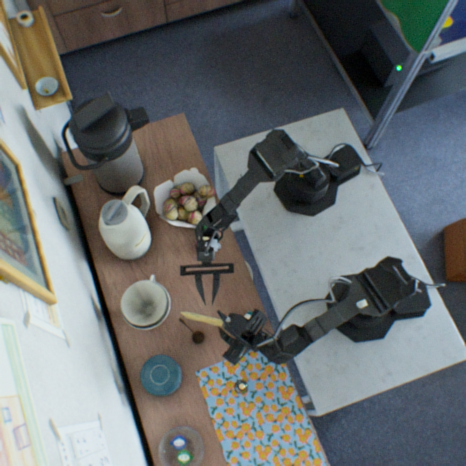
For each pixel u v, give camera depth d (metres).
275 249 1.521
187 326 1.444
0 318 0.667
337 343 1.420
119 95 2.809
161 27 2.984
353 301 1.064
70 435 0.793
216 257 1.547
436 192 2.595
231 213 1.325
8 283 0.760
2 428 0.564
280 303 1.461
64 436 0.763
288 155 1.176
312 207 1.561
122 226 1.339
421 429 2.184
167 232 1.577
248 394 1.401
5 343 0.656
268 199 1.581
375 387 1.377
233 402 1.393
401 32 2.025
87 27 2.682
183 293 1.506
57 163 1.651
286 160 1.177
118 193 1.599
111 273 1.528
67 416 0.815
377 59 2.509
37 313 0.848
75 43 2.752
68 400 0.851
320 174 1.425
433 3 1.737
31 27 1.681
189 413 1.384
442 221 2.537
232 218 1.347
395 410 2.212
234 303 1.495
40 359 0.782
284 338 1.111
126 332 1.464
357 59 2.611
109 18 2.682
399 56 2.407
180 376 1.345
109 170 1.451
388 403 2.222
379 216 1.560
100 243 1.563
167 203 1.511
